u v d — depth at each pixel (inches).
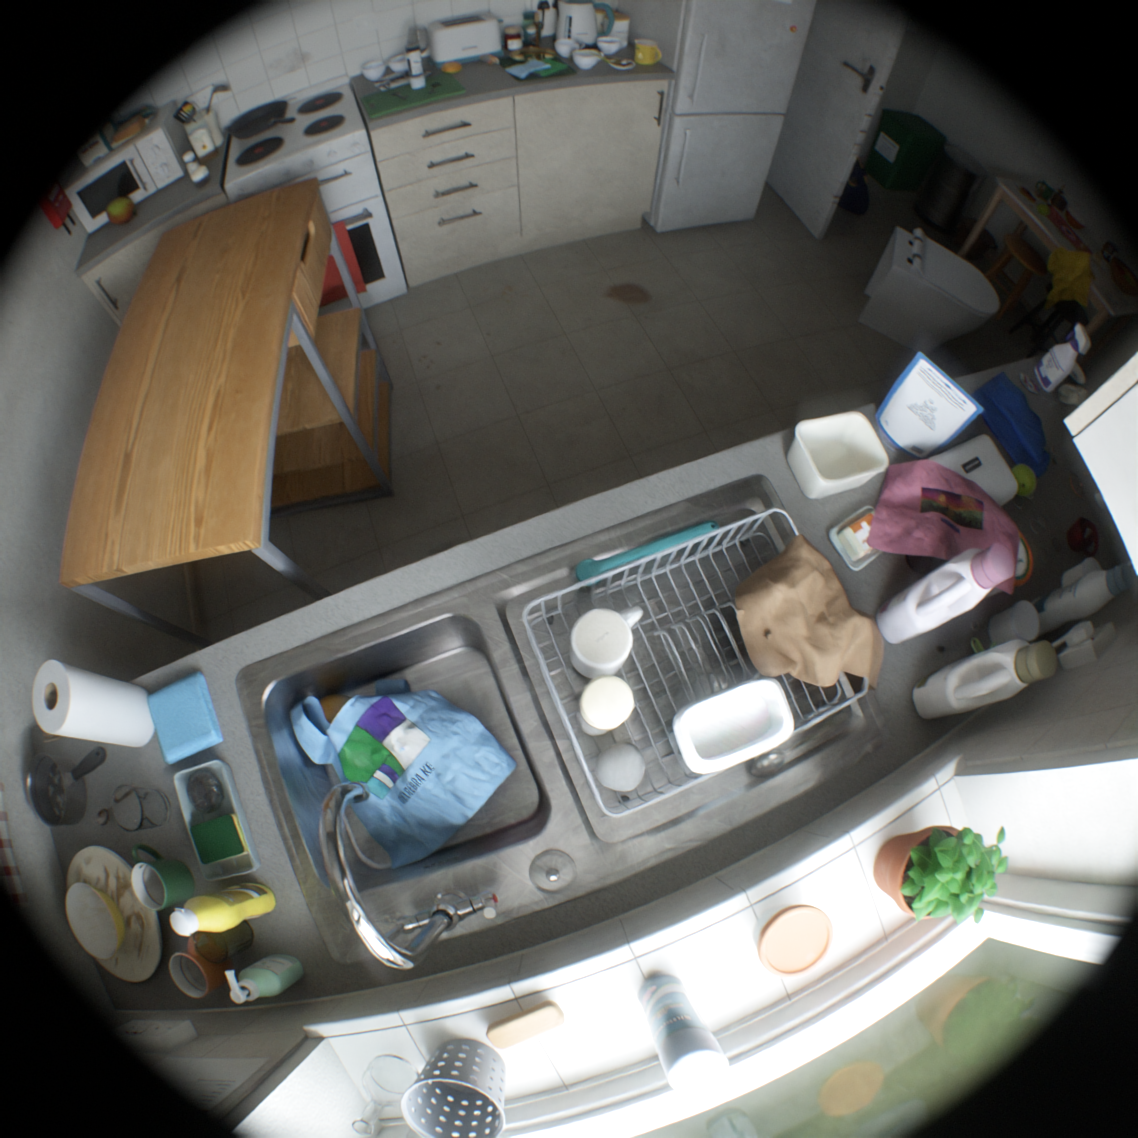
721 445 79.20
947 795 24.71
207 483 33.47
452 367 82.48
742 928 22.86
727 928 22.88
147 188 49.33
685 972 22.17
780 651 30.45
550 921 28.73
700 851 30.16
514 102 58.81
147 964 24.43
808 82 72.21
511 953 28.01
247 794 30.20
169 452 34.26
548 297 87.35
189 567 70.64
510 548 35.56
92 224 47.98
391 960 17.21
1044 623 32.35
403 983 26.86
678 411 80.76
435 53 56.08
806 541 31.32
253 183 53.01
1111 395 12.31
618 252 91.43
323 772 36.43
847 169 77.44
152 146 43.68
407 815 35.11
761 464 37.85
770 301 88.94
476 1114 18.92
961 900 17.07
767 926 20.84
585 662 29.13
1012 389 41.60
